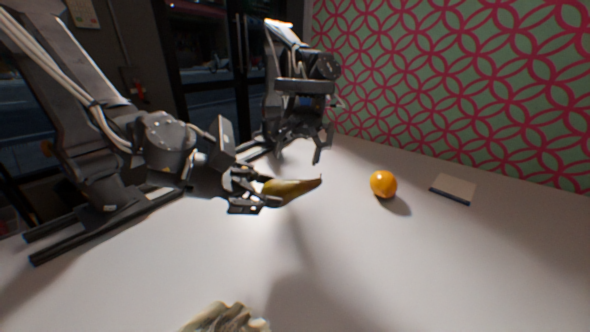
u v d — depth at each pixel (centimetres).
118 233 46.5
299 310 34.0
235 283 37.5
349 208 56.7
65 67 29.3
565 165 65.8
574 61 57.7
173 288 36.4
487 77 69.0
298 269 40.4
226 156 27.4
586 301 36.8
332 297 36.0
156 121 26.9
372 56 86.8
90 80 30.5
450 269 41.5
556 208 59.7
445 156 84.4
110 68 135.6
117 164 47.1
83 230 44.4
